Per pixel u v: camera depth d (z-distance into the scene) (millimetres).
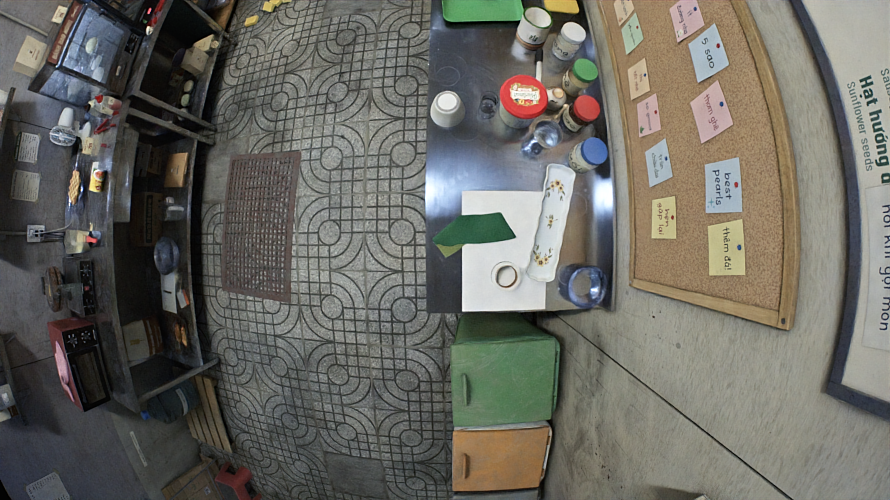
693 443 347
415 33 1572
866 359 88
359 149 1572
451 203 772
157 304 1372
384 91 1572
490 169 772
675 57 400
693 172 410
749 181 286
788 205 217
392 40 1572
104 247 752
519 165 772
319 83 1572
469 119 772
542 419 988
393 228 1572
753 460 208
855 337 109
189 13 1170
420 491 1572
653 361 526
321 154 1572
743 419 256
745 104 269
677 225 464
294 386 1572
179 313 1372
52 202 614
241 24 1572
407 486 1572
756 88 241
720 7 254
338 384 1572
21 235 394
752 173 279
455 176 772
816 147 171
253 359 1572
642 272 584
